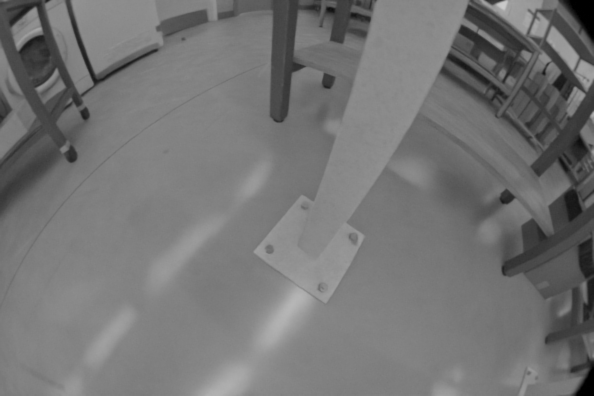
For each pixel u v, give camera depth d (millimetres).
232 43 1140
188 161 527
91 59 722
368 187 185
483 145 348
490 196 556
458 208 508
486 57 1623
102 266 349
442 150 656
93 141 570
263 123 628
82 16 452
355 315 350
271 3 2325
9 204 365
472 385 223
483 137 373
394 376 277
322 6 1474
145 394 222
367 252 423
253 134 596
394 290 378
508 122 1205
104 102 734
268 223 446
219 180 498
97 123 634
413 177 555
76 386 168
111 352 252
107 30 679
